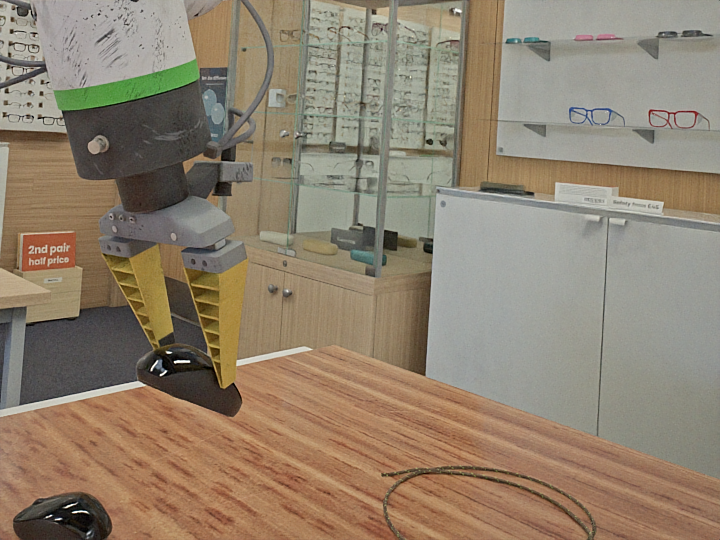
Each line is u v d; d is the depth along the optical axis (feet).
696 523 2.784
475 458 3.220
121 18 1.645
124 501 2.668
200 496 2.739
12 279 5.612
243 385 3.925
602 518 2.774
